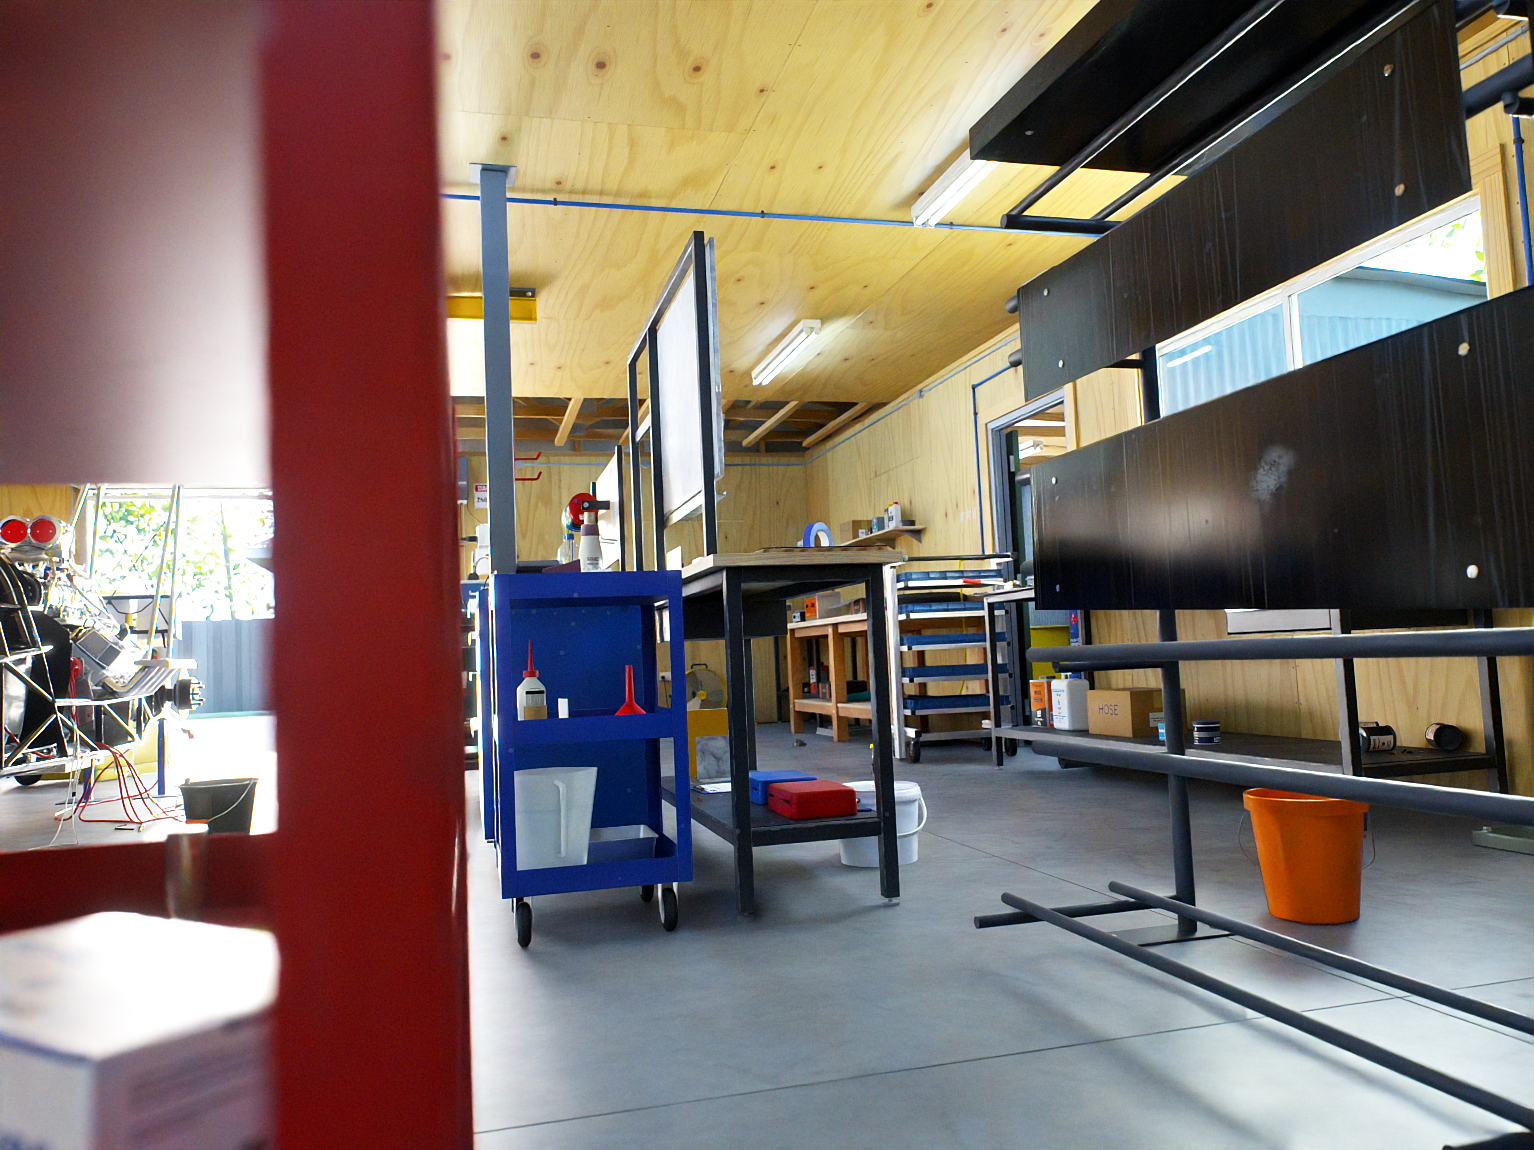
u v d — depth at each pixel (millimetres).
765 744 8357
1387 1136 1445
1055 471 2400
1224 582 1877
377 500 213
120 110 312
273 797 204
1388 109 1526
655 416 3724
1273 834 2549
